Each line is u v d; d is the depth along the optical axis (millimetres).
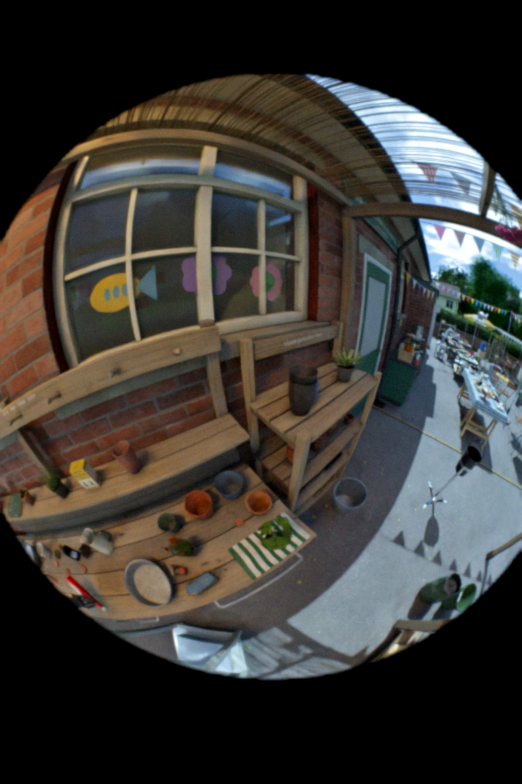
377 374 962
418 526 842
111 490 327
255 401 806
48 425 252
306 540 498
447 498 947
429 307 2637
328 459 907
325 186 556
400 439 1921
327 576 686
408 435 1956
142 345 413
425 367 4077
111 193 187
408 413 2378
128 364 399
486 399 1288
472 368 2053
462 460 787
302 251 869
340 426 1144
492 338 5124
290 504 829
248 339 679
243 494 708
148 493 558
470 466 678
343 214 780
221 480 717
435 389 2971
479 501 636
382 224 1159
